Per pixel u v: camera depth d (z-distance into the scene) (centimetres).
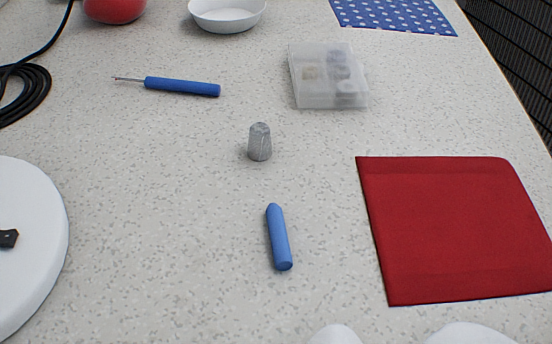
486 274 25.8
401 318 23.9
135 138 34.0
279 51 43.7
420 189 30.7
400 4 53.2
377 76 41.1
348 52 44.0
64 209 27.7
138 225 28.0
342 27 47.9
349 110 37.2
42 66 41.6
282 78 40.3
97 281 25.0
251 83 39.6
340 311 24.2
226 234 27.8
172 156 32.7
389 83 40.3
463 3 96.7
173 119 35.7
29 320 22.8
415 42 46.3
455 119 36.9
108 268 25.6
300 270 26.1
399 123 36.2
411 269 26.0
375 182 31.1
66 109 36.5
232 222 28.5
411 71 42.0
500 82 41.6
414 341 22.9
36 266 23.4
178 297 24.5
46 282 23.6
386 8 52.1
